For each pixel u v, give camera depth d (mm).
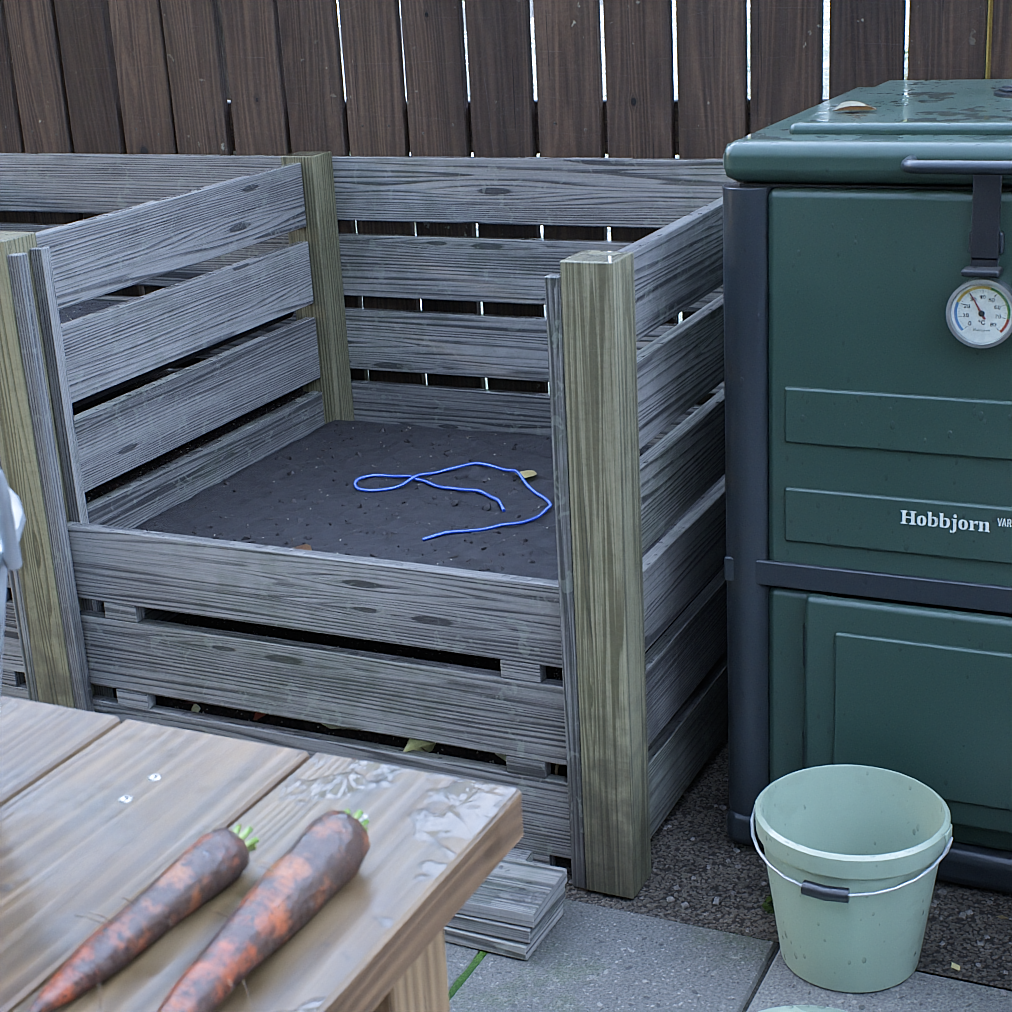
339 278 3221
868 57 2754
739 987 2091
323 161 3130
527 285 3070
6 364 2455
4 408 2485
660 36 2890
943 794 2210
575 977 2128
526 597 2232
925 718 2186
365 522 2694
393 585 2318
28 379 2448
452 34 3053
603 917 2253
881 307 2068
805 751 2286
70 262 2553
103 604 2703
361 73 3157
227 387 2960
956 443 2077
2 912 816
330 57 3172
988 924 2193
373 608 2345
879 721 2215
